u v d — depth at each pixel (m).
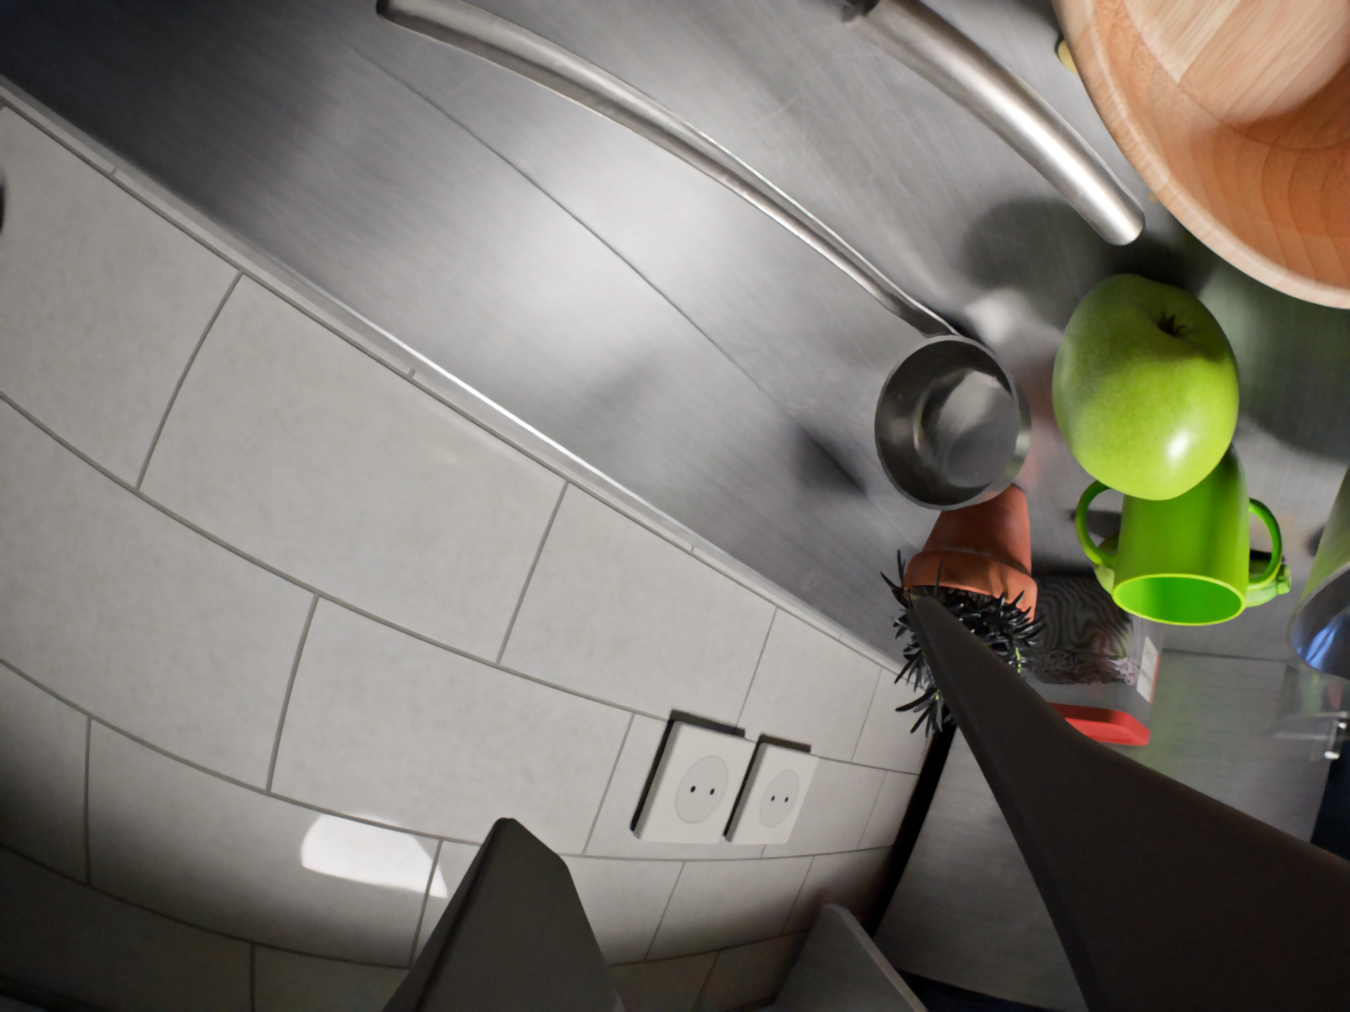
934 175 0.179
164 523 0.167
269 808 0.198
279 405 0.205
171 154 0.120
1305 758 0.363
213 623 0.186
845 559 0.463
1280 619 0.352
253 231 0.160
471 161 0.225
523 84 0.189
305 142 0.166
